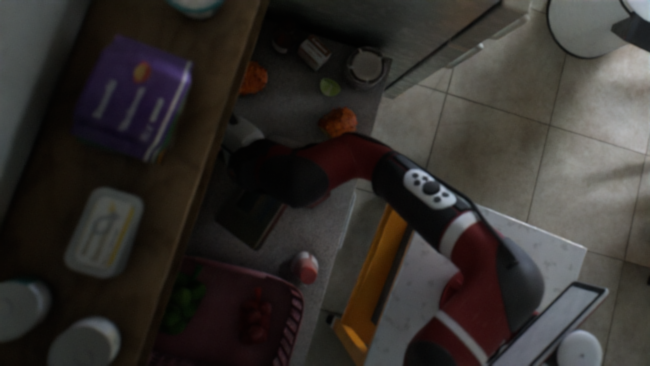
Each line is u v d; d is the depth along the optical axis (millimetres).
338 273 2537
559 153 2829
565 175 2822
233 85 1413
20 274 1011
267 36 1808
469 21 1493
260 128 1770
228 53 1131
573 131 2859
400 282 1865
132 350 1034
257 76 1715
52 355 940
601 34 2606
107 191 1005
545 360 1370
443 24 1559
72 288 1025
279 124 1784
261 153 1383
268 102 1785
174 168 1085
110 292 1037
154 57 1022
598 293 1439
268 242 1736
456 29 1570
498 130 2775
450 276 1902
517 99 2815
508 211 2738
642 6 2341
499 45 2828
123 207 1010
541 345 1412
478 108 2767
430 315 1873
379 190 1378
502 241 1221
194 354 1652
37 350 1003
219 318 1678
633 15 2357
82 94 983
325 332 2497
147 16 1106
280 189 1330
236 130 1467
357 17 1675
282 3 1721
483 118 2766
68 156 1049
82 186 1048
